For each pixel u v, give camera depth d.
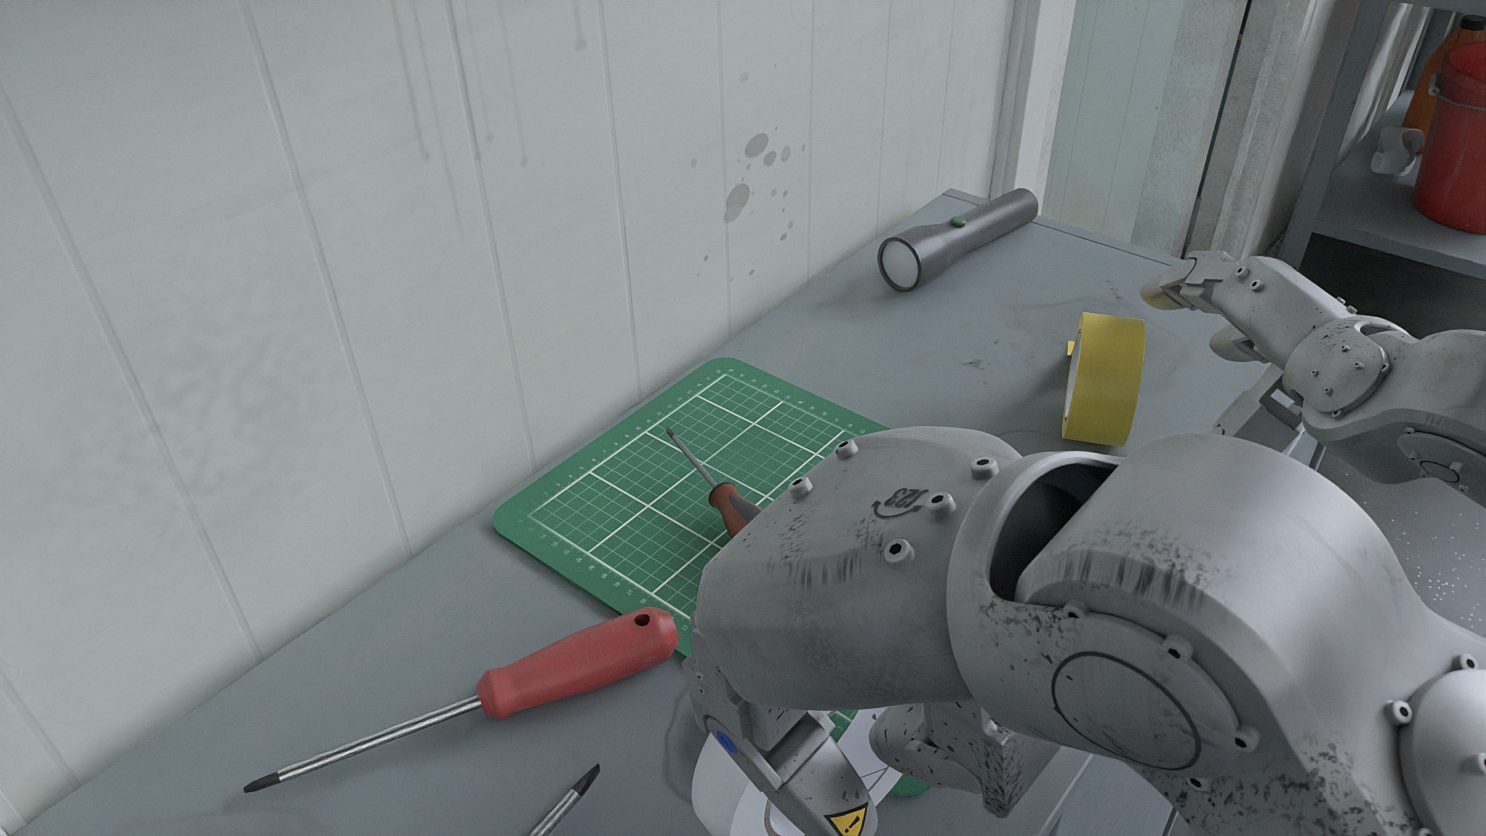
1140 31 1.935
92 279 0.444
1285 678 0.167
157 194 0.451
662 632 0.533
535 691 0.517
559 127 0.611
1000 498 0.214
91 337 0.452
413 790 0.497
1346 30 2.120
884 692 0.239
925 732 0.298
